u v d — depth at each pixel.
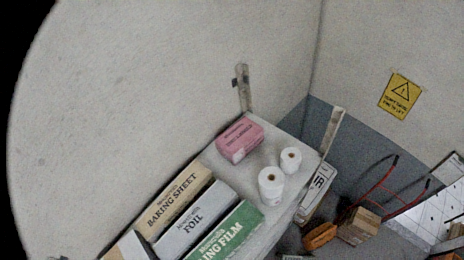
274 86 0.966
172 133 0.582
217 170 0.712
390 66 0.853
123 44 0.288
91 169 0.363
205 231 0.532
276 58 0.828
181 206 0.562
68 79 0.211
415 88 0.822
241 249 0.559
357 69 1.021
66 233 0.314
